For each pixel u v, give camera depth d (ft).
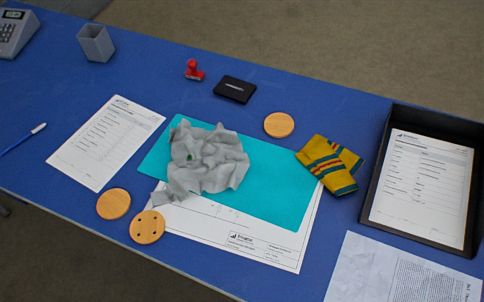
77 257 5.599
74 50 4.464
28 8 5.036
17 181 3.452
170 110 3.811
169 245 2.994
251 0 8.932
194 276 2.841
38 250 5.707
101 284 5.343
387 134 3.434
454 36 7.720
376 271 2.763
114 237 3.067
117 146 3.595
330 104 3.703
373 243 2.883
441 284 2.679
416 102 6.808
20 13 4.575
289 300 2.693
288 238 2.955
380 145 3.111
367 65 7.429
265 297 2.716
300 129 3.555
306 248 2.900
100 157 3.535
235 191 3.211
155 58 4.278
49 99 4.027
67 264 5.548
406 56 7.492
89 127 3.757
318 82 3.883
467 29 7.812
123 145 3.597
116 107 3.886
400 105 3.348
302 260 2.849
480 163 3.195
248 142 3.495
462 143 3.321
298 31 8.166
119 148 3.580
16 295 5.342
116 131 3.702
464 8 8.201
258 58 7.772
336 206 3.081
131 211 3.191
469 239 2.834
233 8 8.805
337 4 8.605
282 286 2.751
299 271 2.804
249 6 8.804
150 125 3.714
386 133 3.441
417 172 3.183
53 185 3.398
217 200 3.175
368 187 2.960
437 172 3.169
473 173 3.146
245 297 2.726
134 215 3.168
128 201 3.209
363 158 3.323
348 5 8.555
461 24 7.913
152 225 3.067
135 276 5.373
